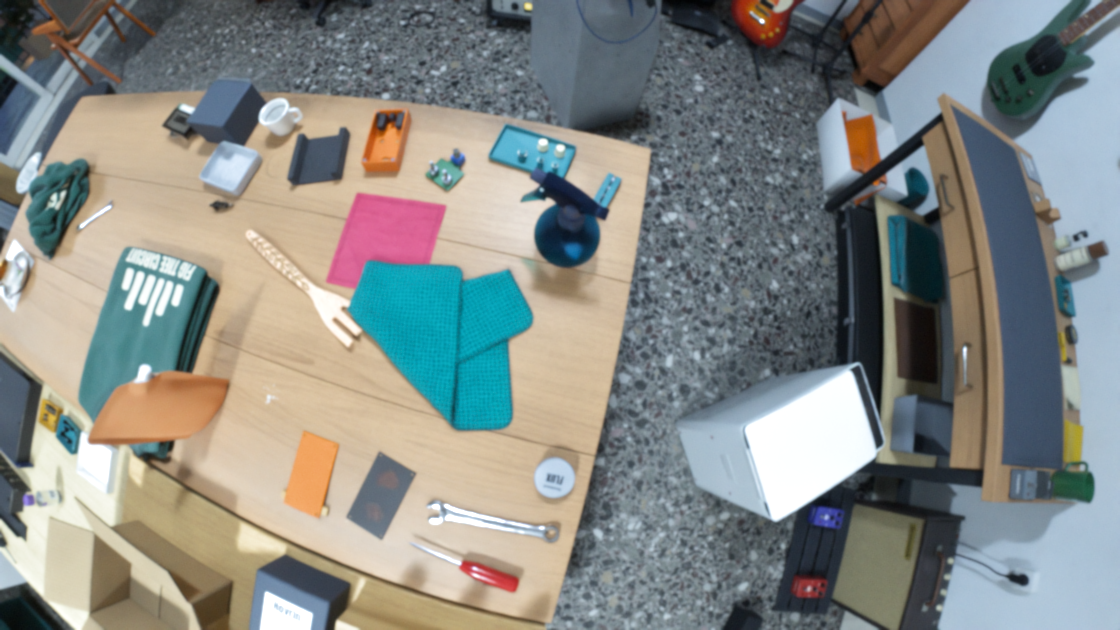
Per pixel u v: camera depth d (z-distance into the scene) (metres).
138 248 0.552
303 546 0.502
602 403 0.531
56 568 0.322
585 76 1.251
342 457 0.506
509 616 0.481
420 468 0.505
